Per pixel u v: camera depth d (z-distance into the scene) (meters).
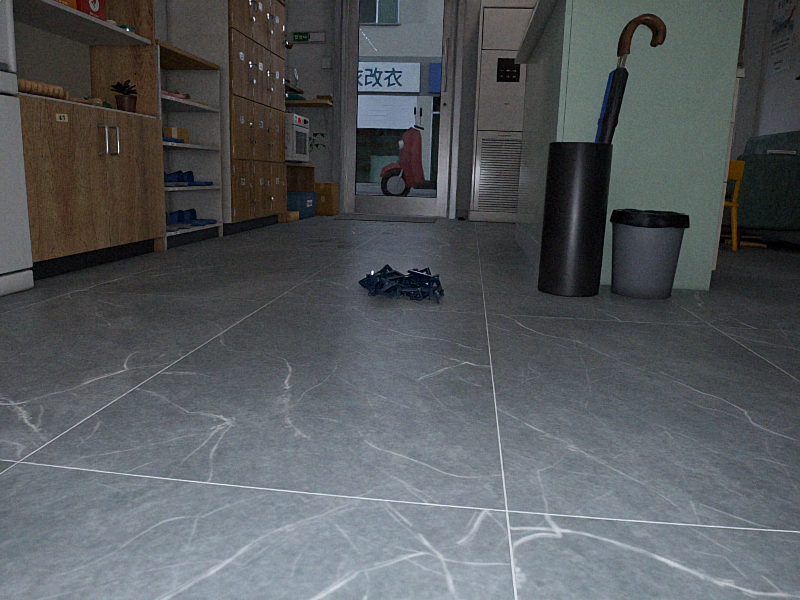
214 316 1.490
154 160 2.466
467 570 0.555
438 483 0.714
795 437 0.867
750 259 3.045
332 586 0.527
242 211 3.382
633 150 2.022
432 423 0.888
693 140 1.992
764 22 4.666
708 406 0.985
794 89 4.212
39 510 0.622
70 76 2.358
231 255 2.562
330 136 5.264
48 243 1.853
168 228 2.697
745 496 0.697
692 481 0.732
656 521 0.642
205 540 0.586
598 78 1.988
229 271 2.157
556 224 1.870
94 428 0.827
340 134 5.243
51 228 1.863
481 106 4.751
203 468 0.729
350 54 5.162
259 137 3.582
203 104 2.993
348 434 0.841
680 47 1.937
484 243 3.339
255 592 0.515
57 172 1.874
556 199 1.860
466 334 1.397
